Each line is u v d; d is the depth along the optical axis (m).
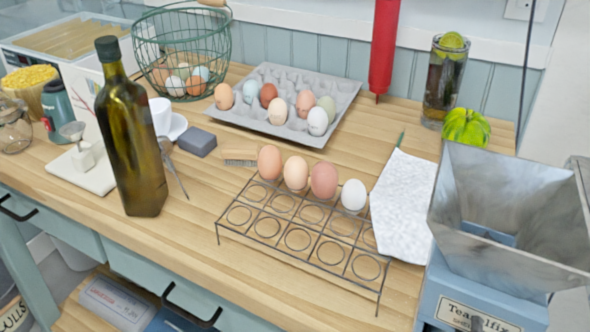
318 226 0.583
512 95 0.787
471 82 0.814
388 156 0.720
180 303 0.644
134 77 1.021
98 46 0.480
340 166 0.699
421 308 0.357
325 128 0.731
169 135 0.775
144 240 0.568
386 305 0.476
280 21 0.957
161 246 0.559
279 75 0.979
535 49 0.725
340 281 0.505
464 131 0.672
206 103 0.899
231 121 0.783
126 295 1.236
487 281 0.320
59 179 0.686
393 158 0.698
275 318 0.485
